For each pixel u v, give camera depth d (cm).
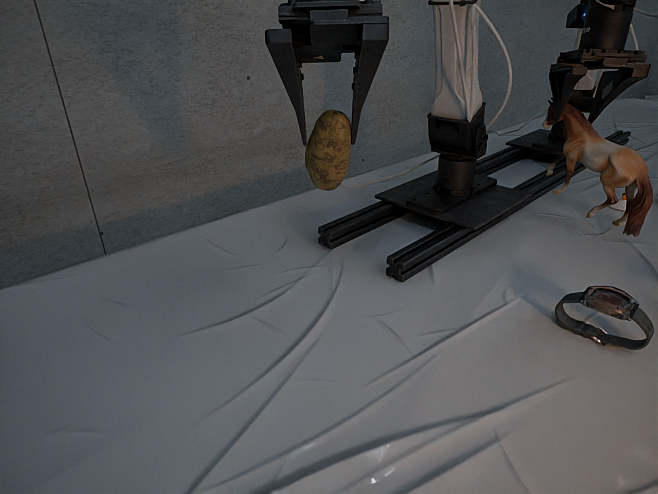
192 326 52.5
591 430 38.7
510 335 50.1
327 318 53.4
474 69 60.4
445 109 67.6
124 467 36.2
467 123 65.8
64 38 81.0
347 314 54.1
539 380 44.0
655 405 41.0
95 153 91.0
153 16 89.6
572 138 71.6
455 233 66.2
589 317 52.8
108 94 88.9
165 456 37.1
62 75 82.7
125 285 60.4
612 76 65.3
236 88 107.0
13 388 44.1
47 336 51.3
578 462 36.0
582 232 73.0
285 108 118.3
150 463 36.5
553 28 200.0
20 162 82.9
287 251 68.7
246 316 53.9
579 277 60.8
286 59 36.2
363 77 38.2
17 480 35.3
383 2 128.5
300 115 41.1
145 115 95.0
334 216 80.2
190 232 72.3
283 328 51.9
